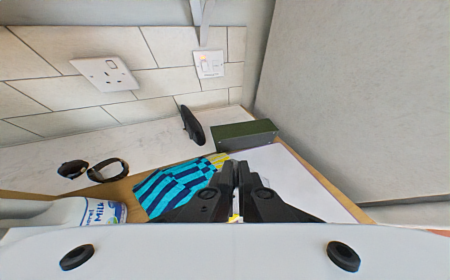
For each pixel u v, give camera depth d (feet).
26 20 0.731
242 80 1.562
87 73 0.917
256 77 1.631
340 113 0.866
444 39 0.460
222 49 1.199
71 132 1.330
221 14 1.012
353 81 0.735
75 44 0.853
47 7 0.722
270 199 0.179
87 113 1.234
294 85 1.098
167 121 1.539
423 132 0.587
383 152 0.746
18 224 0.493
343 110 0.842
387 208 0.856
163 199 0.794
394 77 0.596
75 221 0.530
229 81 1.508
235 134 1.033
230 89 1.608
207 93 1.535
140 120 1.509
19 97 0.968
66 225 0.497
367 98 0.711
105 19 0.828
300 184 0.976
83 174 1.014
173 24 0.961
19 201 0.482
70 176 0.954
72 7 0.750
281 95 1.281
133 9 0.836
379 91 0.659
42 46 0.811
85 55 0.912
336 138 0.961
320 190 0.945
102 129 1.413
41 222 0.493
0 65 0.813
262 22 1.158
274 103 1.426
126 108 1.331
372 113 0.718
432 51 0.489
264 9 1.085
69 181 0.969
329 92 0.873
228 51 1.233
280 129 1.521
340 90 0.811
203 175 0.936
